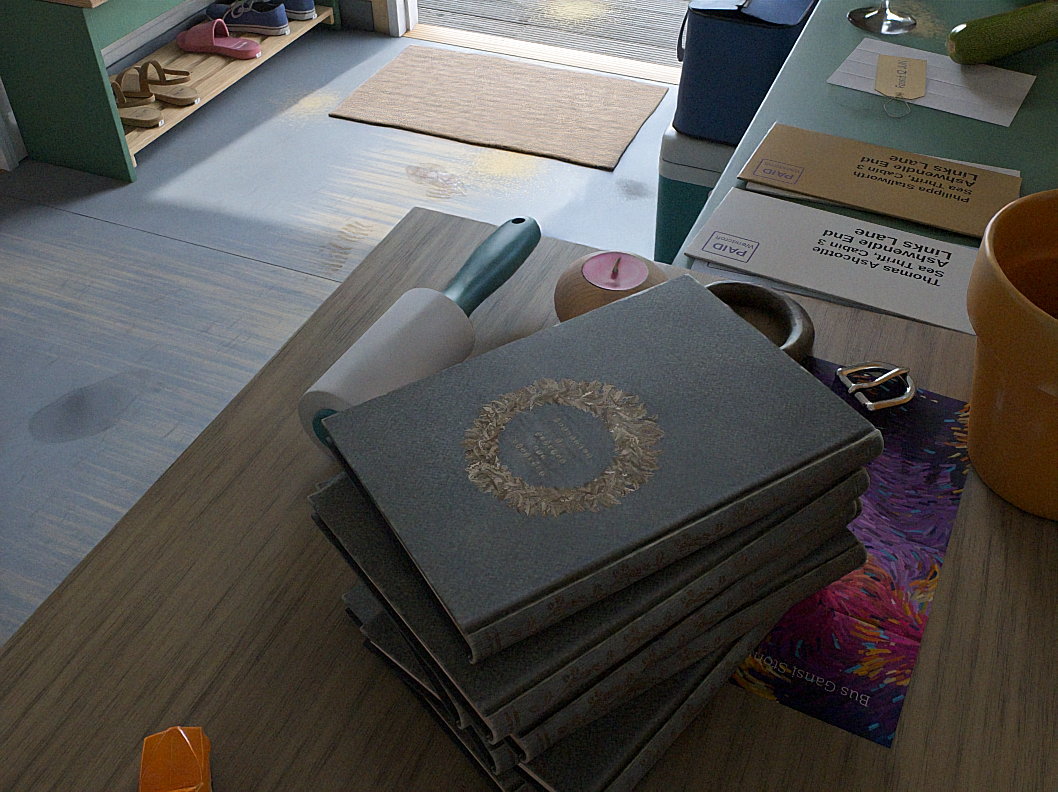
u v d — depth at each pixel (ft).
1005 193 2.860
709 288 2.140
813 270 2.594
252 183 8.342
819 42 3.634
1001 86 3.376
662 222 6.995
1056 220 1.745
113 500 5.824
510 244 2.150
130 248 7.673
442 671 1.230
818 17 3.796
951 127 3.175
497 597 1.191
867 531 1.731
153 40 9.673
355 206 8.076
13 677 1.533
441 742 1.454
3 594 5.344
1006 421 1.661
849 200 2.835
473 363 1.498
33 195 8.239
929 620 1.600
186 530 1.743
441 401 1.440
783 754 1.437
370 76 9.761
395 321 1.883
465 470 1.342
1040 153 3.057
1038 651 1.556
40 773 1.420
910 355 2.068
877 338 2.108
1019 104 3.282
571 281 2.037
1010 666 1.538
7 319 7.053
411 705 1.498
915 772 1.415
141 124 8.506
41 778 1.415
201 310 7.111
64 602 1.634
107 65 9.279
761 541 1.318
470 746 1.394
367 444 1.383
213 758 1.437
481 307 2.191
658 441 1.374
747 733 1.461
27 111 8.308
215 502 1.789
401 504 1.301
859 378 2.016
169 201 8.152
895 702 1.494
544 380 1.467
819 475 1.343
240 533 1.738
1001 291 1.535
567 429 1.393
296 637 1.585
